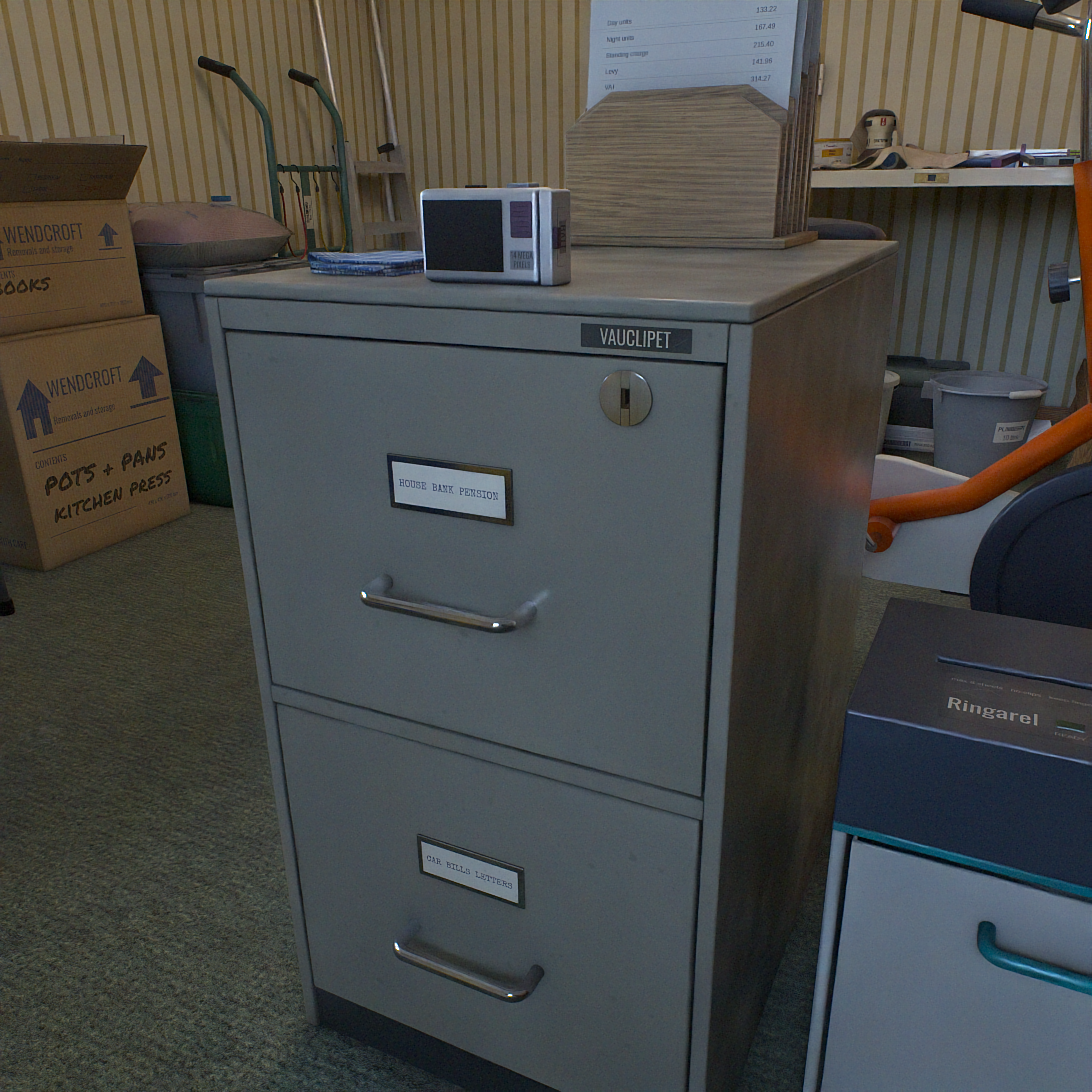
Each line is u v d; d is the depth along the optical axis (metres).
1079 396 2.587
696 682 0.618
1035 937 0.674
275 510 0.734
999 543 1.326
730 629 0.594
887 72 2.905
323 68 3.341
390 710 0.751
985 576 1.349
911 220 3.010
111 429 2.174
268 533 0.746
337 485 0.698
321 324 0.656
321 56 3.323
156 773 1.358
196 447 2.439
